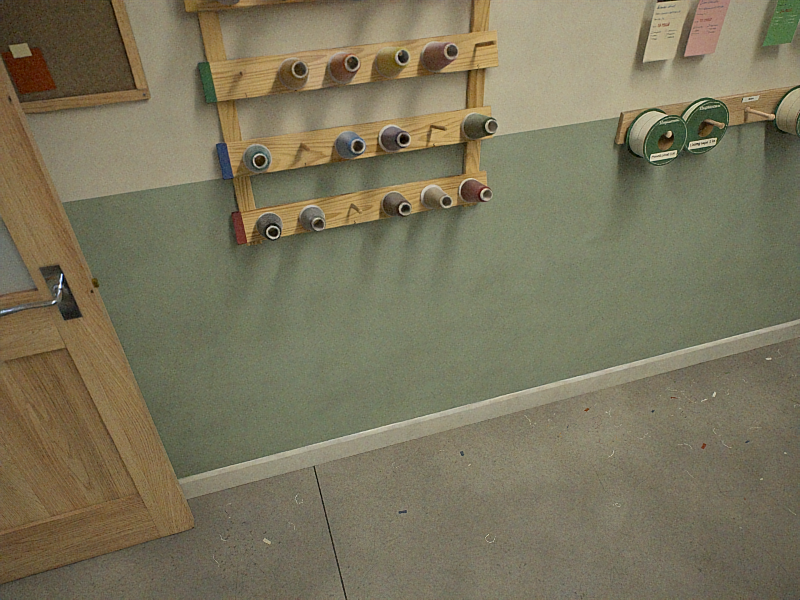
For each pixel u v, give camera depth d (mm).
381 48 1355
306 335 1823
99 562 1912
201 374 1791
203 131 1371
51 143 1290
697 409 2349
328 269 1702
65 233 1273
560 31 1485
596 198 1844
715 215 2049
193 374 1782
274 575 1868
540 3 1428
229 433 1974
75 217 1400
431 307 1909
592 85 1603
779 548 1903
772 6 1624
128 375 1541
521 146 1650
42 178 1193
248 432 1998
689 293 2262
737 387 2434
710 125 1746
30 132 1163
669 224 2008
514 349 2152
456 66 1414
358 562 1895
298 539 1959
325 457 2174
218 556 1920
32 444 1592
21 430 1555
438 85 1474
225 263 1592
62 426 1589
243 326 1732
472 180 1602
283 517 2022
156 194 1425
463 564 1883
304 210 1516
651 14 1531
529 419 2327
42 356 1446
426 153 1575
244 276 1633
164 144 1362
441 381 2137
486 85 1512
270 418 1990
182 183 1428
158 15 1208
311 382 1947
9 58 1167
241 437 2002
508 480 2117
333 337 1860
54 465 1659
